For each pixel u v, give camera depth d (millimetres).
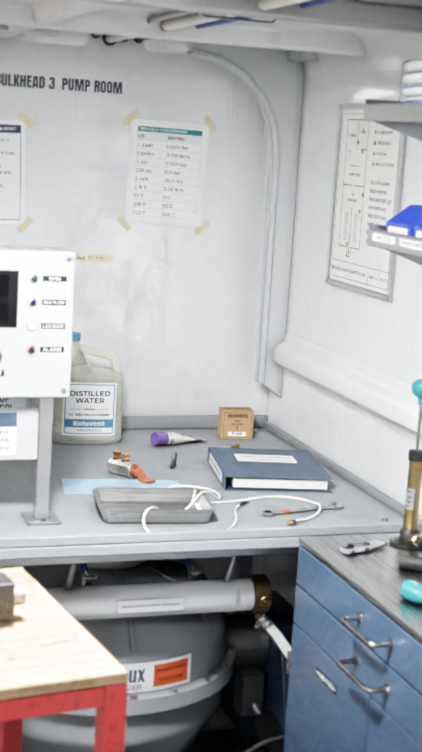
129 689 2942
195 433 3680
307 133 3533
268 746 3128
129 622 2958
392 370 3047
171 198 3616
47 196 3509
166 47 3531
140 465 3284
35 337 2637
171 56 3543
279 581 3726
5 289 2595
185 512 2794
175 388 3726
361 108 3183
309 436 3518
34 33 3255
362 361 3202
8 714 1723
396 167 3014
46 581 3058
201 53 3441
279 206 3597
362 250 3187
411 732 2232
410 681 2235
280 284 3641
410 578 2492
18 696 1723
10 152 3456
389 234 2535
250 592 2877
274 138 3550
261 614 2917
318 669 2608
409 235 2519
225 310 3729
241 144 3651
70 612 2751
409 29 2490
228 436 3640
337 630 2524
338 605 2520
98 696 1778
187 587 2841
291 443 3608
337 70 3340
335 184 3335
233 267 3712
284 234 3617
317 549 2636
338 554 2612
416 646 2214
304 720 2681
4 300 2599
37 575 3092
